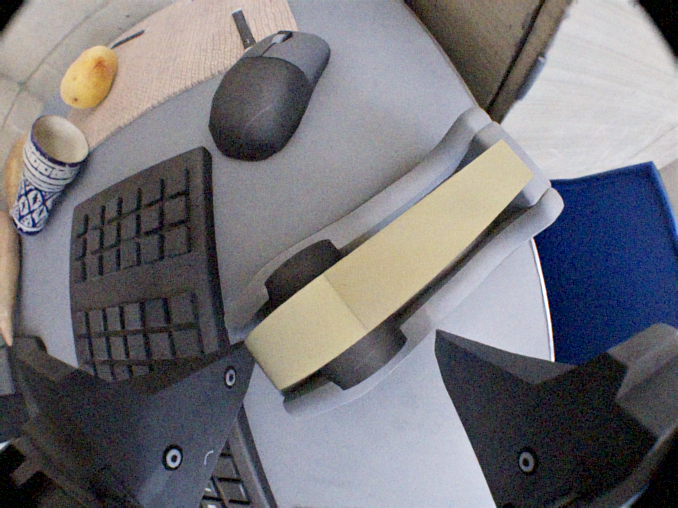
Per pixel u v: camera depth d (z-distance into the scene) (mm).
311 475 121
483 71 170
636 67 73
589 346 152
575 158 258
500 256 102
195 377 64
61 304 166
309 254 90
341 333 67
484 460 53
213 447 64
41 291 175
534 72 113
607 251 126
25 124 262
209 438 63
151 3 255
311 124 161
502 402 51
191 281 138
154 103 184
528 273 129
